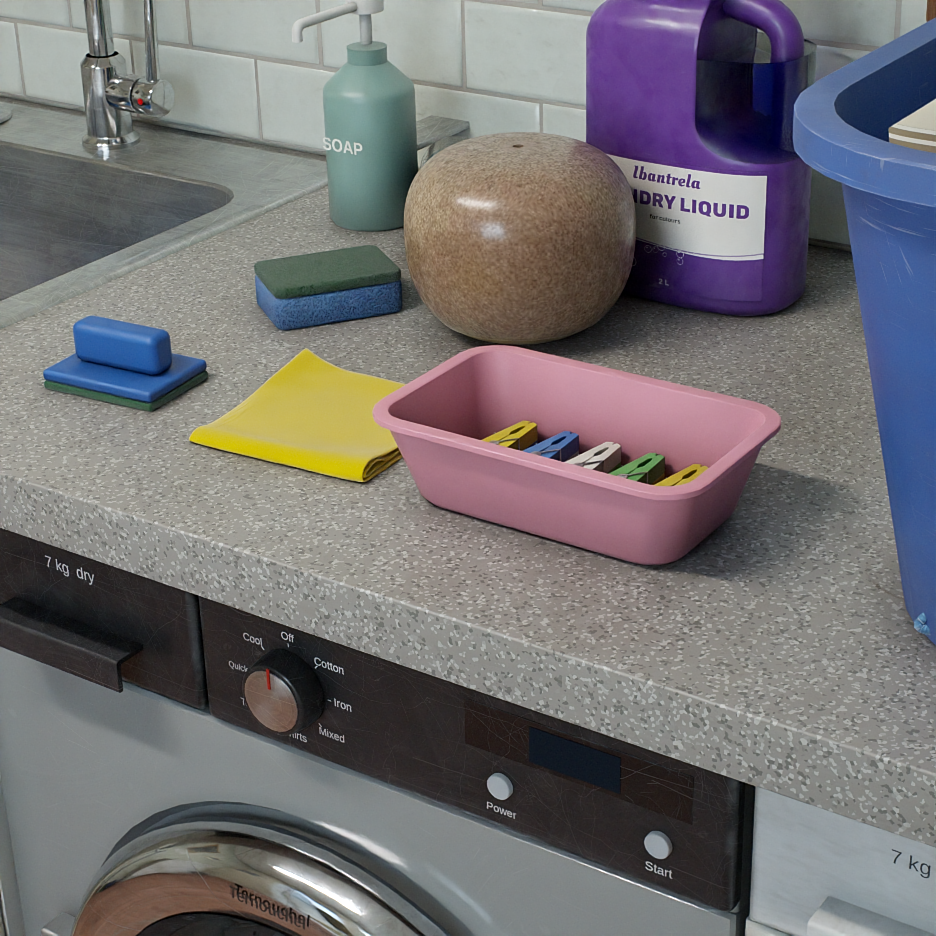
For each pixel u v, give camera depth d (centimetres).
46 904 147.9
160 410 127.3
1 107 191.1
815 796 93.2
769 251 136.8
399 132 155.2
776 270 137.6
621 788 109.2
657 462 112.8
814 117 88.2
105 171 176.6
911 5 140.2
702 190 136.2
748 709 94.0
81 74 178.4
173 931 135.6
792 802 102.7
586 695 99.1
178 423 125.4
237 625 122.6
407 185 157.6
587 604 103.4
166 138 182.5
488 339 133.6
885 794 90.8
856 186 84.4
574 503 106.3
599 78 138.1
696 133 134.8
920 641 99.2
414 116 156.7
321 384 128.9
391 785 121.0
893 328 89.8
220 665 125.0
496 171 129.4
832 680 96.1
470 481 110.1
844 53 144.5
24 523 120.0
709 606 102.9
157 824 137.4
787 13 132.2
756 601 103.2
